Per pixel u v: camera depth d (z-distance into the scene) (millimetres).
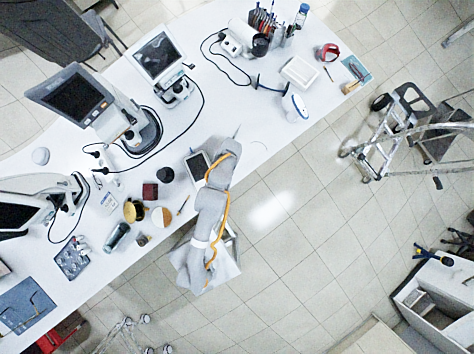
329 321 1503
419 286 1440
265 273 1476
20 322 659
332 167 1500
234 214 1466
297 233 1487
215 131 704
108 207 680
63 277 669
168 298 1442
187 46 699
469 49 1580
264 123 712
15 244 659
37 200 400
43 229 665
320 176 1496
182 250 799
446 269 1307
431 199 1559
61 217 671
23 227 408
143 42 341
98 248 681
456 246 1576
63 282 669
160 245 1441
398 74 1545
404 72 1549
